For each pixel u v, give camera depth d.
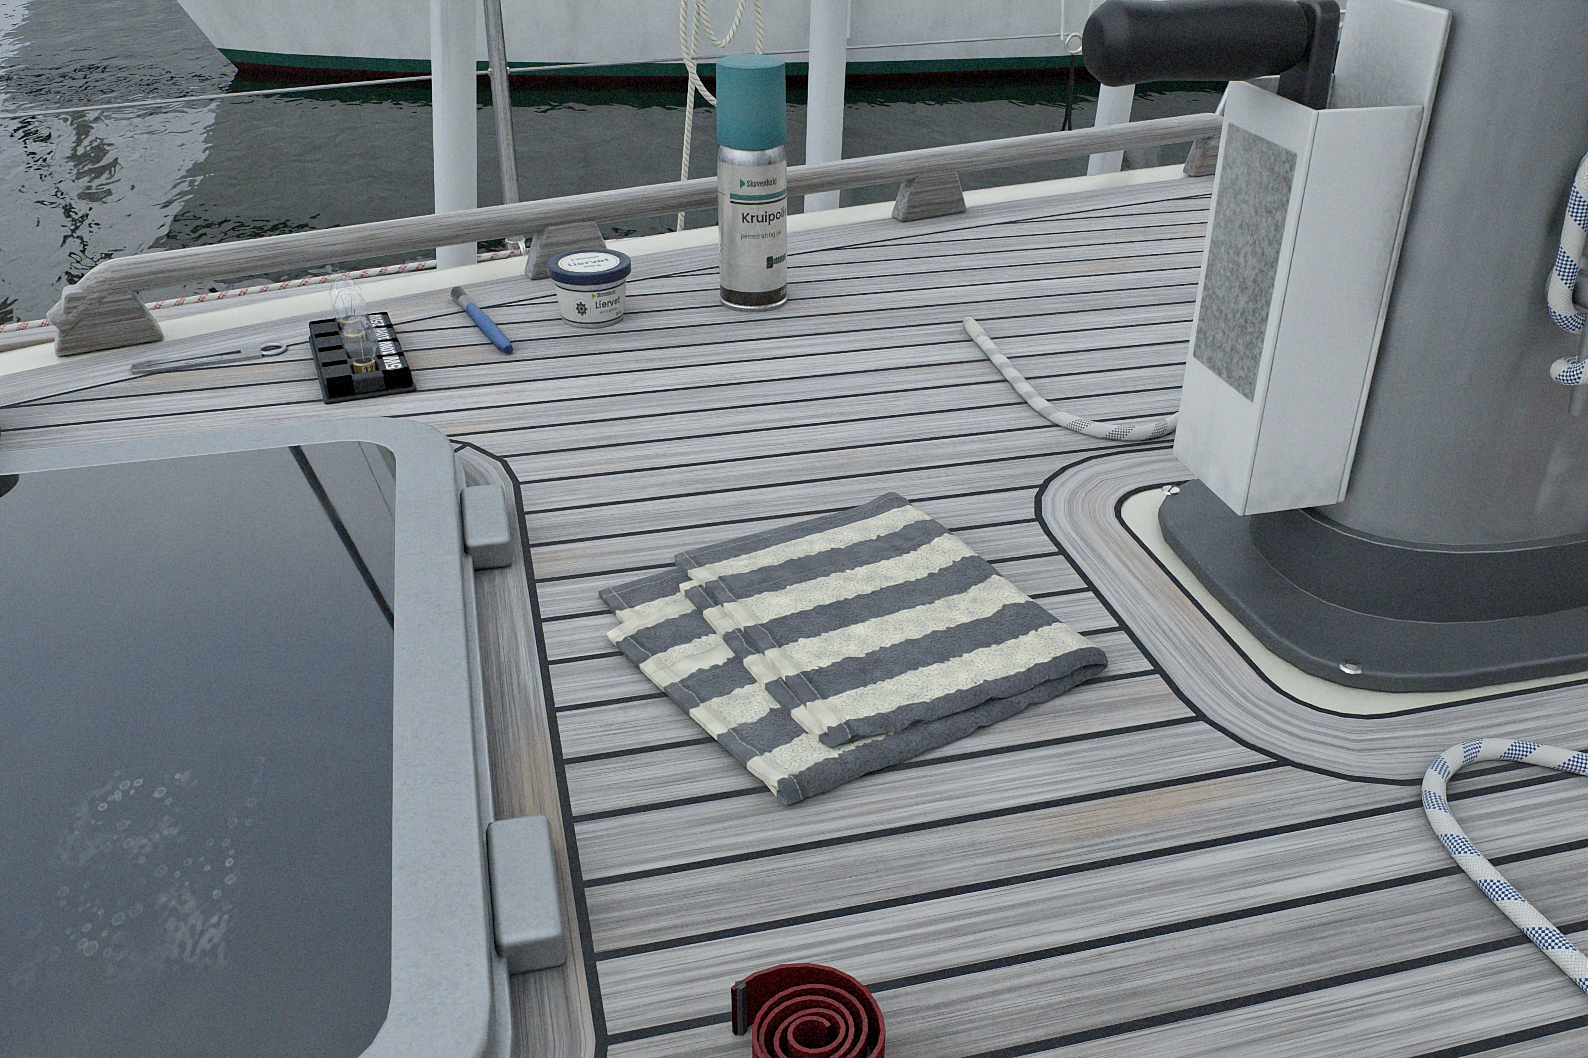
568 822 0.588
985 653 0.675
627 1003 0.503
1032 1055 0.484
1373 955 0.525
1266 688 0.676
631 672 0.684
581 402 0.964
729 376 1.006
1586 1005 0.504
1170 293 1.168
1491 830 0.587
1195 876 0.562
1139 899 0.551
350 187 6.359
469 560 0.753
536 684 0.674
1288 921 0.541
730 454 0.895
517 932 0.506
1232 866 0.567
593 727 0.645
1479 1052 0.486
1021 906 0.547
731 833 0.583
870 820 0.591
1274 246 0.627
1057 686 0.667
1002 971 0.518
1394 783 0.614
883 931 0.535
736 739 0.627
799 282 1.184
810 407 0.960
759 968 0.518
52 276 5.276
